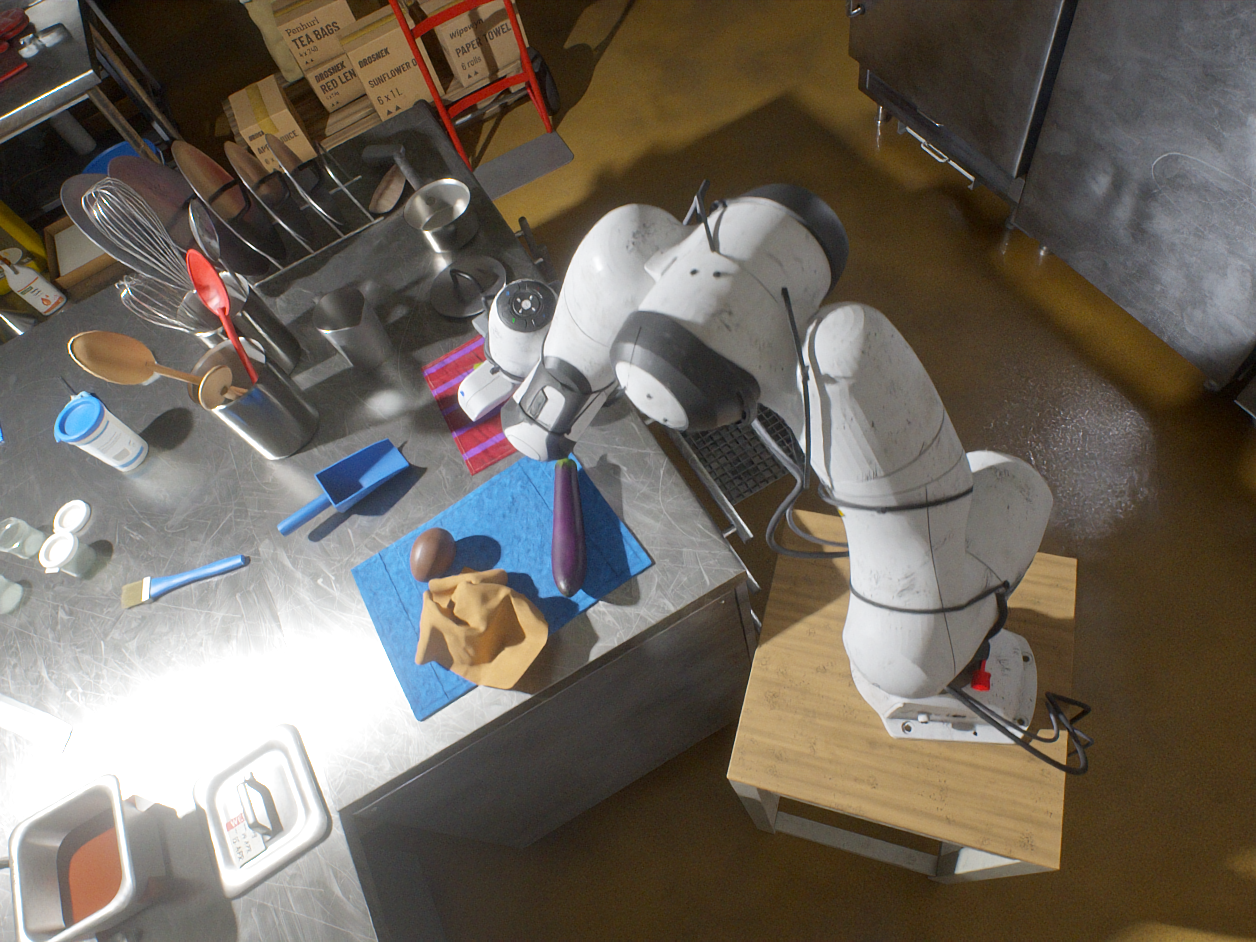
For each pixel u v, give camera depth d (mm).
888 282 2311
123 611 1236
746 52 2969
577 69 3126
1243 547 1755
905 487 581
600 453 1145
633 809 1744
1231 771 1551
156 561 1272
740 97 2847
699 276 563
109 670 1188
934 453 575
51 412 1498
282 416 1196
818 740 982
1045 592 1014
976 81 1999
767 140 2708
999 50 1876
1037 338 2122
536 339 912
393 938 1414
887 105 2460
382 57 2758
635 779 1620
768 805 1266
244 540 1257
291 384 1215
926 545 615
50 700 1183
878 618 658
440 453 1202
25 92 2116
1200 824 1519
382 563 1122
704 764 1761
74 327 1611
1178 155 1592
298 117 2985
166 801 1067
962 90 2063
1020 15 1766
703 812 1713
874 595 658
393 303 1382
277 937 953
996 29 1850
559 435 873
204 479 1337
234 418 1152
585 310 680
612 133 2888
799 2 3061
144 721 1134
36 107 2103
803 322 561
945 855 1397
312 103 3128
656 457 1123
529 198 2802
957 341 2167
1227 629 1679
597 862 1705
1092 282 2000
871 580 658
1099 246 1916
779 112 2767
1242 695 1612
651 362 551
